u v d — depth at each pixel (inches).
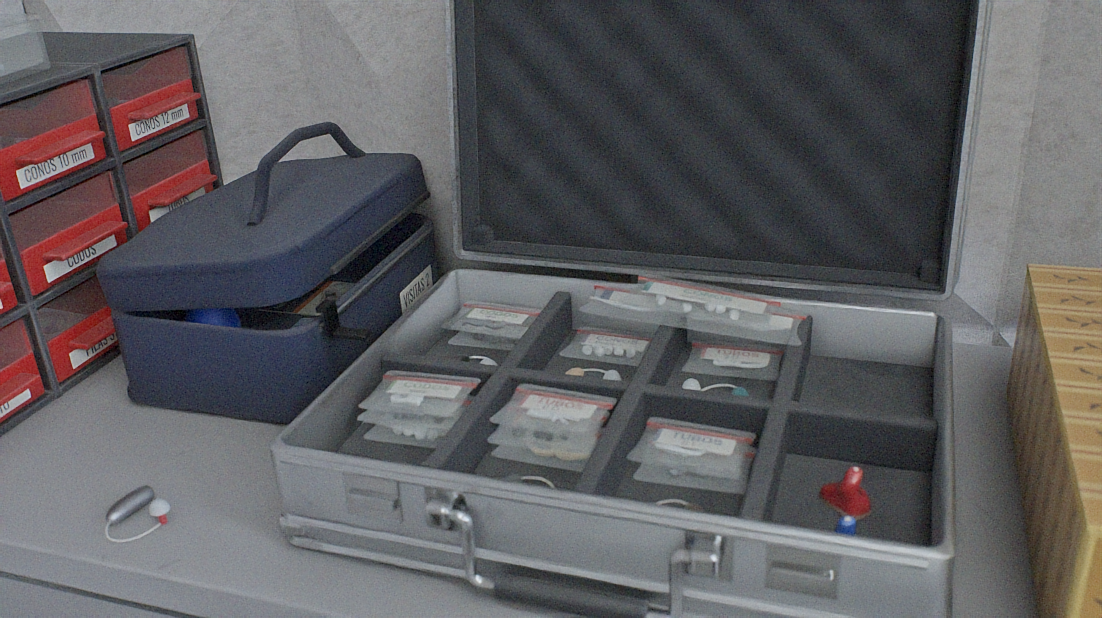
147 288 23.02
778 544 15.68
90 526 20.58
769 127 23.29
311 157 31.36
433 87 27.45
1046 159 24.33
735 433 19.92
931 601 15.32
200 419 24.13
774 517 18.03
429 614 17.76
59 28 31.39
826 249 23.48
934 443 18.64
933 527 17.07
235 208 24.32
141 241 23.66
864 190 22.82
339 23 28.20
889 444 18.93
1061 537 15.64
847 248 23.36
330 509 18.73
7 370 23.98
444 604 17.96
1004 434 21.77
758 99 22.93
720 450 18.98
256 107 30.57
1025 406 20.26
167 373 23.98
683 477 18.85
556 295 24.46
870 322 22.48
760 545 15.91
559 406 20.00
